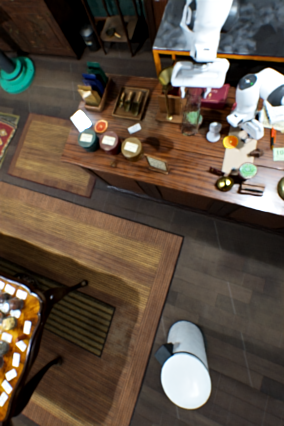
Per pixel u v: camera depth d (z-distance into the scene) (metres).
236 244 1.908
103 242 2.202
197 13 0.668
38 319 1.418
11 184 2.604
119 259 2.132
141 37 2.516
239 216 1.618
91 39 2.467
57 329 2.160
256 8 1.242
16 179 2.605
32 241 2.403
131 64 2.487
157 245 2.066
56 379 2.083
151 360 1.915
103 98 1.357
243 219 1.691
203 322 1.868
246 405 1.698
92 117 1.400
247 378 1.725
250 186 1.073
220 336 1.820
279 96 0.808
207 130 1.203
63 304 2.189
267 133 1.124
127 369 1.946
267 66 2.106
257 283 1.819
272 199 1.066
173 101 1.123
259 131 0.968
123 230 2.172
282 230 1.626
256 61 2.101
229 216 1.751
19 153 2.654
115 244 2.168
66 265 2.257
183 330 1.695
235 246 1.907
